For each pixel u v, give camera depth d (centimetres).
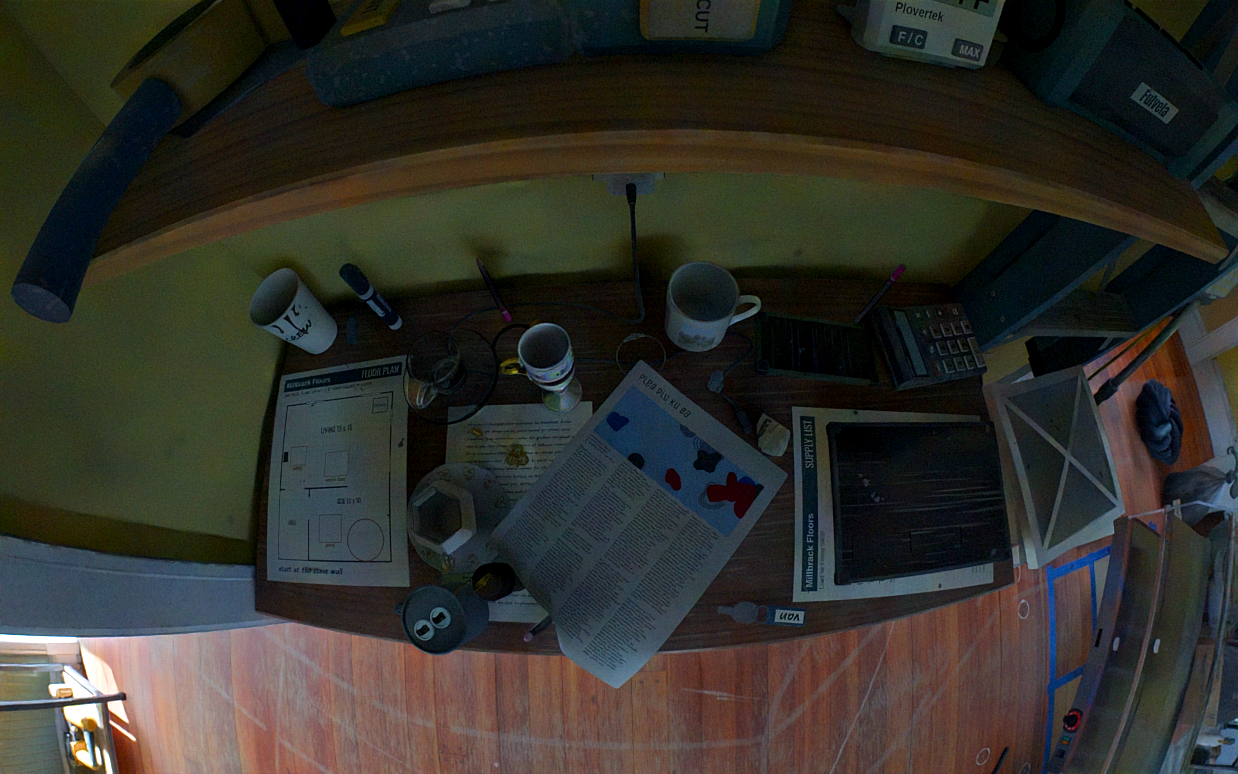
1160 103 10.6
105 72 17.1
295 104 15.5
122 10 13.4
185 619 31.2
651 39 12.6
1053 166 13.0
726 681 99.1
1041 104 15.0
